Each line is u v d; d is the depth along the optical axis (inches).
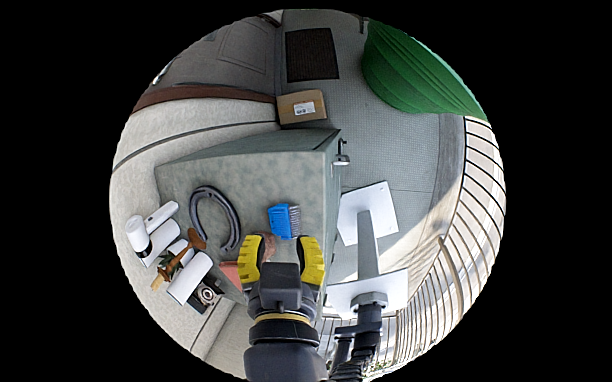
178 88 10.95
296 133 24.46
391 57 12.92
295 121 38.10
